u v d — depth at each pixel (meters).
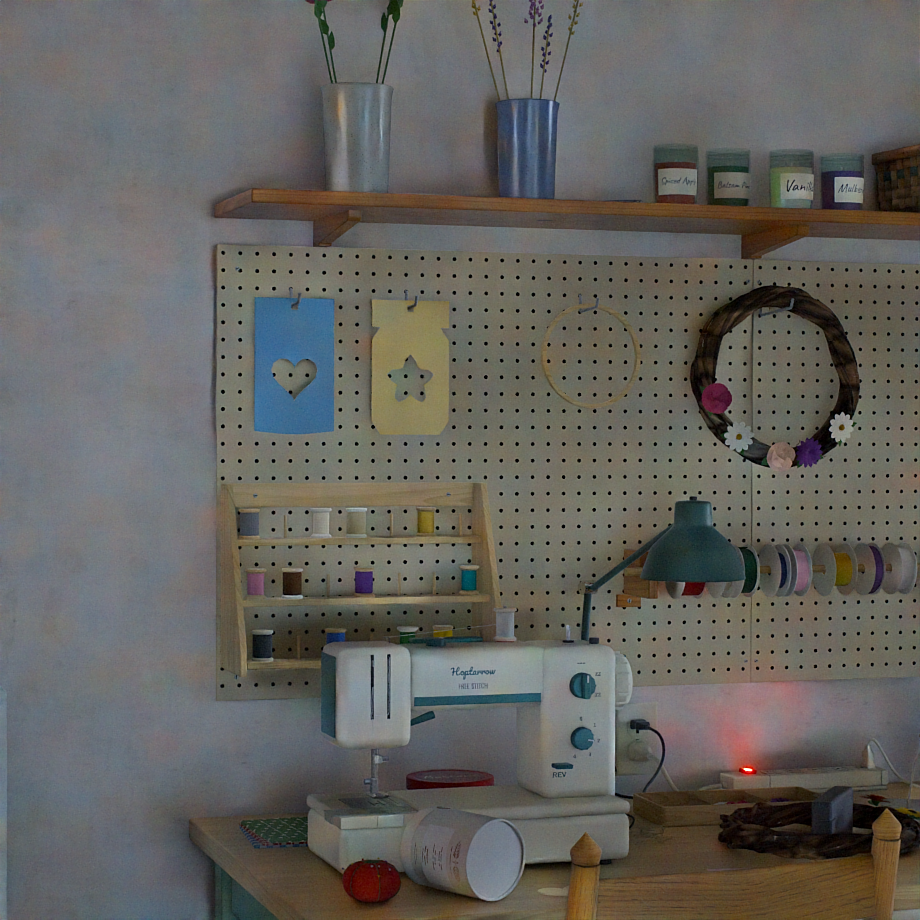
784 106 3.614
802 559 3.497
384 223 3.412
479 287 3.435
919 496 3.675
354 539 3.332
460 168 3.447
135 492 3.302
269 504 3.331
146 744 3.313
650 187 3.545
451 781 3.286
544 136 3.298
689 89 3.562
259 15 3.346
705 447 3.556
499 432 3.449
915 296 3.666
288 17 3.360
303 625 3.359
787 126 3.616
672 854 3.048
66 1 3.258
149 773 3.316
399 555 3.403
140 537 3.305
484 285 3.437
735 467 3.572
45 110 3.252
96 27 3.272
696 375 3.478
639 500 3.522
